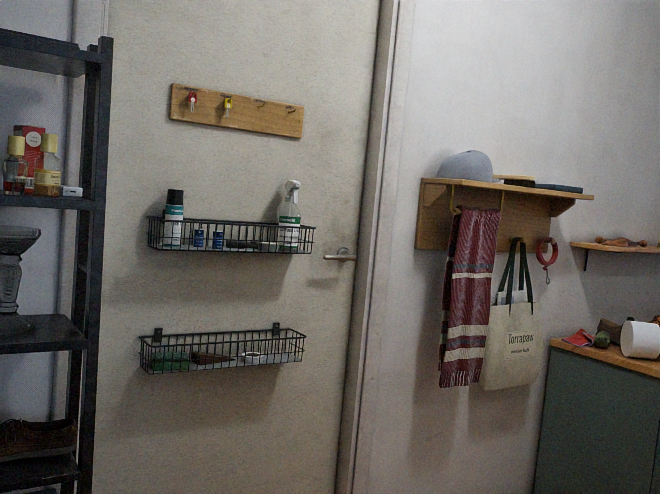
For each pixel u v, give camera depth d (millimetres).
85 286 1357
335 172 1902
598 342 2328
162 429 1692
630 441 2167
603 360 2252
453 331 1969
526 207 2283
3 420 1411
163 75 1580
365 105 1934
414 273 2043
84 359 1251
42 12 1357
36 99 1371
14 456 1235
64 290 1437
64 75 1347
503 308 2172
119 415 1622
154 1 1546
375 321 1959
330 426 2008
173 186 1629
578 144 2435
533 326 2258
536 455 2524
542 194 2068
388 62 1884
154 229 1548
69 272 1438
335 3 1831
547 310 2452
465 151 1997
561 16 2290
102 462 1612
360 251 1973
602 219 2581
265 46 1725
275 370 1868
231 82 1683
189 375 1717
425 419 2152
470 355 2016
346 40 1867
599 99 2474
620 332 2405
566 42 2323
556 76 2315
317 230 1891
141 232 1597
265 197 1781
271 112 1746
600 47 2438
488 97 2134
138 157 1570
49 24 1367
